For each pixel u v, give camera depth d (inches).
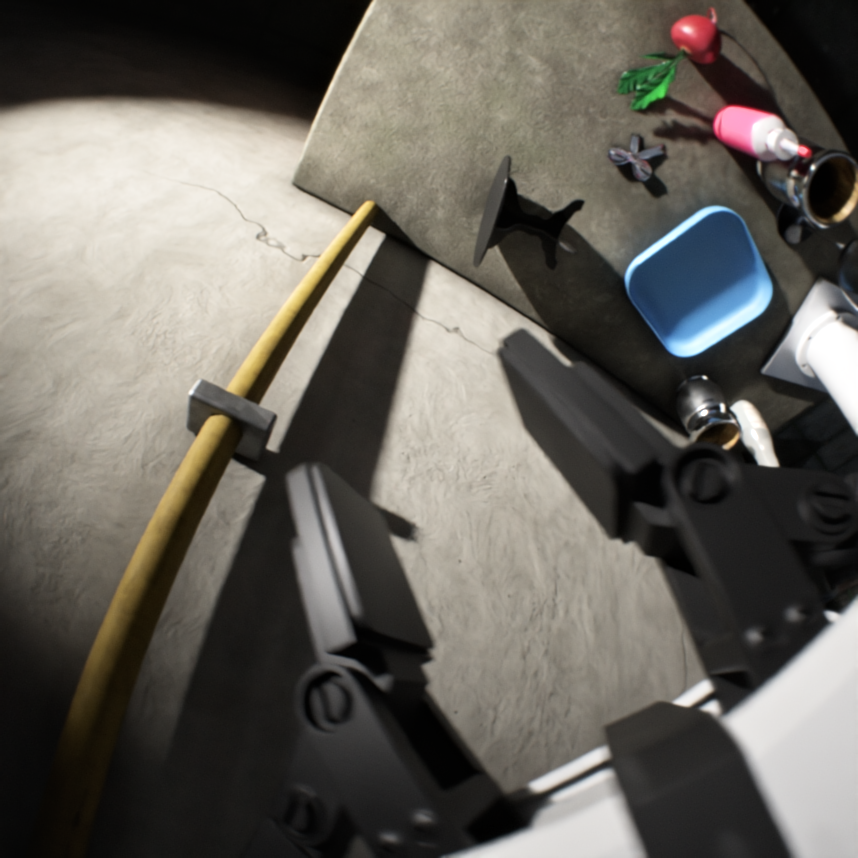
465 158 15.18
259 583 7.27
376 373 12.43
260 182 15.73
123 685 4.23
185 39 26.42
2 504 5.13
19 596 4.61
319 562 2.51
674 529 2.08
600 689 9.71
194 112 17.12
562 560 11.93
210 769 4.84
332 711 2.03
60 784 2.85
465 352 15.73
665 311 18.96
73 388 7.10
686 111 11.94
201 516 6.56
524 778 7.22
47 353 7.07
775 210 13.78
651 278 17.80
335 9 30.45
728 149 12.55
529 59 11.80
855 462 69.67
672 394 22.97
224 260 11.80
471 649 8.71
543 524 12.42
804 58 24.02
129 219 10.56
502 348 3.06
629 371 22.23
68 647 4.71
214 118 17.70
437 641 8.43
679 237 15.99
